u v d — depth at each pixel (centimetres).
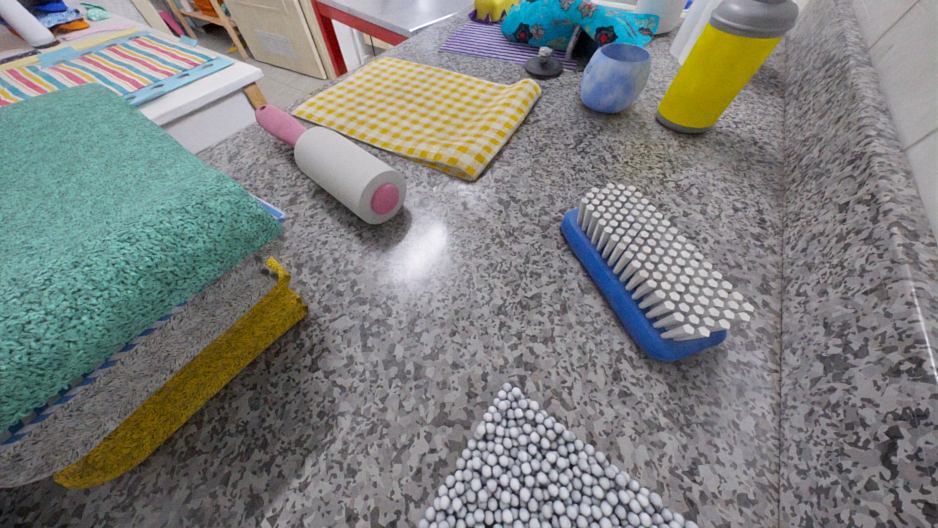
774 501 14.5
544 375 18.2
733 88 28.0
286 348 19.6
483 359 18.9
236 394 18.0
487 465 14.8
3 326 8.9
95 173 14.2
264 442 16.5
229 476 15.7
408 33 60.3
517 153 31.3
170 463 16.1
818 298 17.9
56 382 9.6
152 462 16.1
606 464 14.8
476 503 14.2
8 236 12.3
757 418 16.6
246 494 15.2
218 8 227.4
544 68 40.7
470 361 18.8
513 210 26.5
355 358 19.1
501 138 31.4
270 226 13.2
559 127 33.9
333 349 19.5
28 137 16.4
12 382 8.9
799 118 30.4
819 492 13.0
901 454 11.2
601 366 18.5
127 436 15.4
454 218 26.1
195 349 15.5
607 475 14.4
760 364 18.3
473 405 17.4
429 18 63.1
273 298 20.0
